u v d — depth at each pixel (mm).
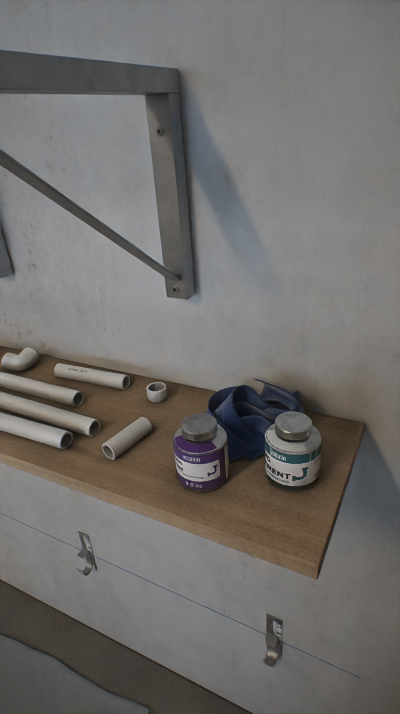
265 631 1023
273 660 1021
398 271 561
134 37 584
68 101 668
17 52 370
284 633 994
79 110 666
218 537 517
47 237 805
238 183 605
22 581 1546
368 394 652
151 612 1227
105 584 1278
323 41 494
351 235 568
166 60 578
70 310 859
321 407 698
